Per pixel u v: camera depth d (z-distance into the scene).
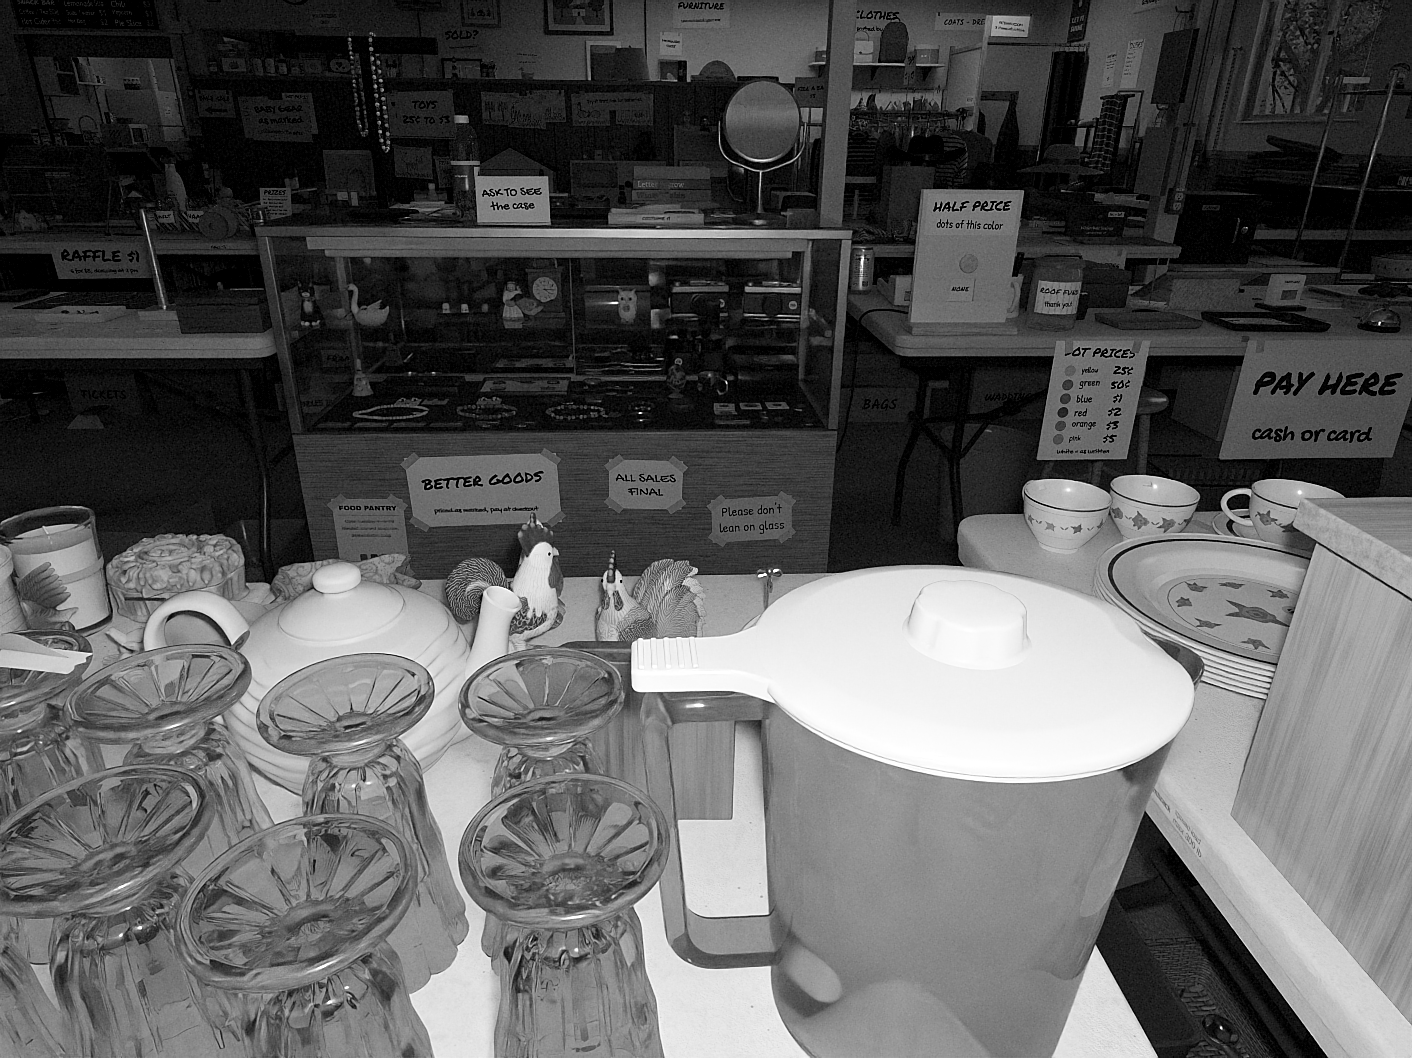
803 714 0.342
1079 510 0.917
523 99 6.753
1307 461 2.335
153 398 3.876
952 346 2.001
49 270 3.895
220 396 3.883
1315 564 0.512
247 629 0.593
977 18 9.060
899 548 2.742
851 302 2.436
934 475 3.336
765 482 2.107
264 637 0.567
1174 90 3.740
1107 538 1.000
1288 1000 0.511
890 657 0.367
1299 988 0.497
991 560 0.946
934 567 0.449
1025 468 2.653
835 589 0.423
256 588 0.870
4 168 3.558
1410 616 0.448
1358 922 0.484
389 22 8.785
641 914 0.512
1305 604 0.520
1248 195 4.042
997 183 4.357
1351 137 5.279
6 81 8.802
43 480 3.192
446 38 8.865
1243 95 6.243
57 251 3.464
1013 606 0.374
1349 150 5.296
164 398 3.873
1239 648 0.700
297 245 3.505
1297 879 0.529
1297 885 0.530
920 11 9.007
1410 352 2.067
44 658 0.454
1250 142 6.159
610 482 2.085
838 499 3.106
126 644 0.670
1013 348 2.014
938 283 2.019
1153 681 0.355
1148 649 0.379
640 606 0.722
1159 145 3.854
